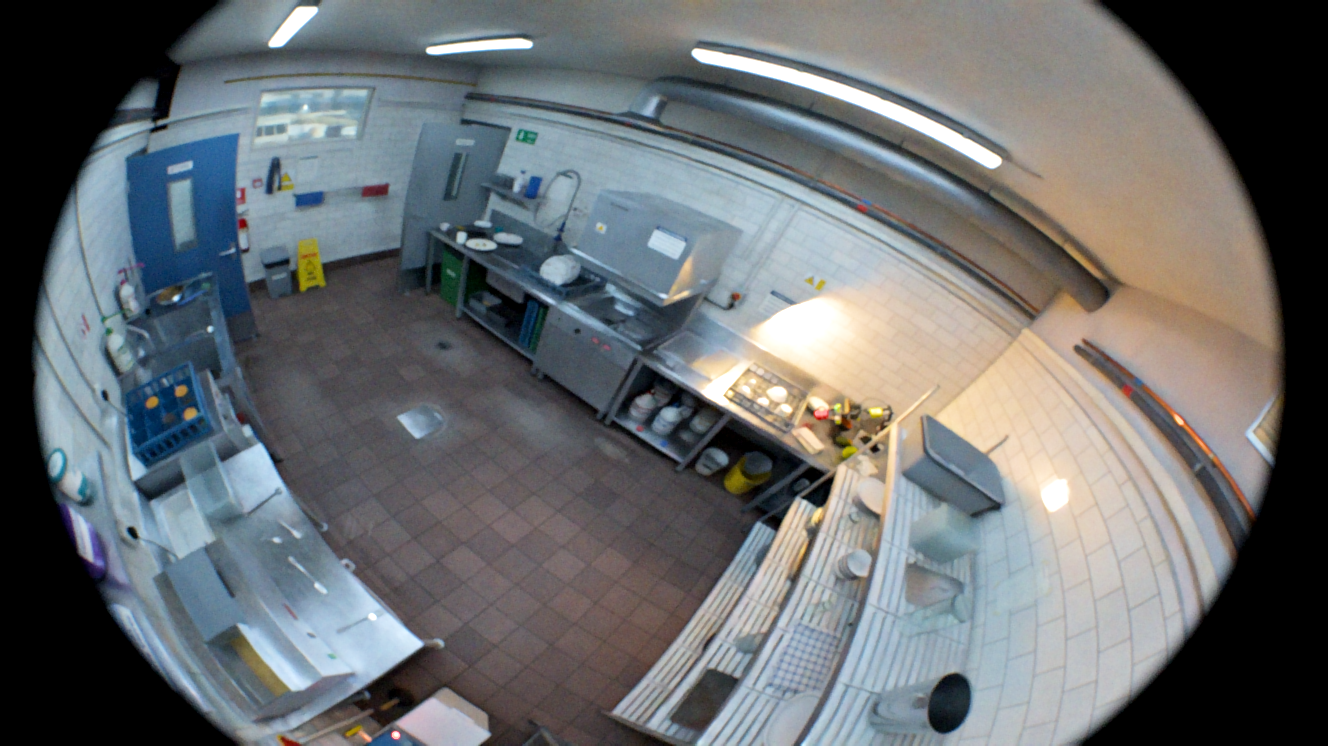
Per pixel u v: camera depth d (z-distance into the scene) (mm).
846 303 2340
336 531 1469
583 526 2175
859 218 2050
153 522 392
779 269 2469
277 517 783
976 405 1853
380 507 1729
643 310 2995
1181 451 326
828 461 2180
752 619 1353
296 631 443
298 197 2292
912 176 1344
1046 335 1474
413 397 2491
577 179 2765
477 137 2758
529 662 1311
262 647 304
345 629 612
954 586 842
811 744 362
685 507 2562
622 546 2141
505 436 2546
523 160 3056
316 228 2772
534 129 2835
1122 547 394
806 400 2516
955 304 1957
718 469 2988
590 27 1088
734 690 764
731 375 2629
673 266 2060
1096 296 1034
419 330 3094
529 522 2068
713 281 2517
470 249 2929
